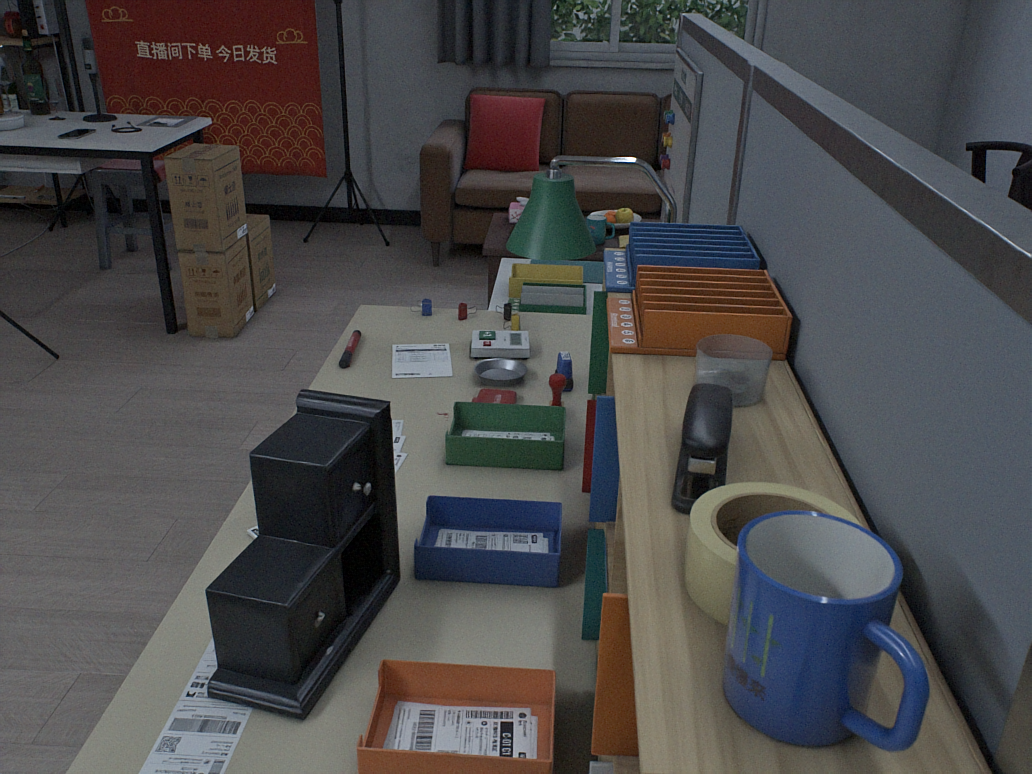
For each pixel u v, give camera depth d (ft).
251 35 15.071
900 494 2.095
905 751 1.588
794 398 2.823
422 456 4.475
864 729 1.514
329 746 2.859
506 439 4.326
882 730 1.490
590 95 15.276
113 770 2.766
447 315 6.181
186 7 14.973
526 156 15.035
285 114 15.617
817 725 1.556
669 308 3.107
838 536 1.661
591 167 15.389
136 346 11.878
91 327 12.416
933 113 15.826
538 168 15.091
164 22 15.111
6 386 10.754
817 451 2.526
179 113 15.732
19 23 15.634
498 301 7.016
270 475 3.075
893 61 15.521
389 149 16.679
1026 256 1.566
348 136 15.708
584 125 15.329
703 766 1.547
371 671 3.153
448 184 14.315
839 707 1.544
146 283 14.030
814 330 2.876
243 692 2.981
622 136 15.333
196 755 2.819
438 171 14.200
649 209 14.201
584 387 5.216
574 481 4.296
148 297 13.491
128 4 14.996
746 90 4.129
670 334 3.062
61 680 6.560
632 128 15.305
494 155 15.055
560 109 15.403
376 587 3.455
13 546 7.970
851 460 2.453
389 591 3.492
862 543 1.630
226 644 3.000
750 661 1.571
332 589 3.170
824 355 2.753
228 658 3.024
